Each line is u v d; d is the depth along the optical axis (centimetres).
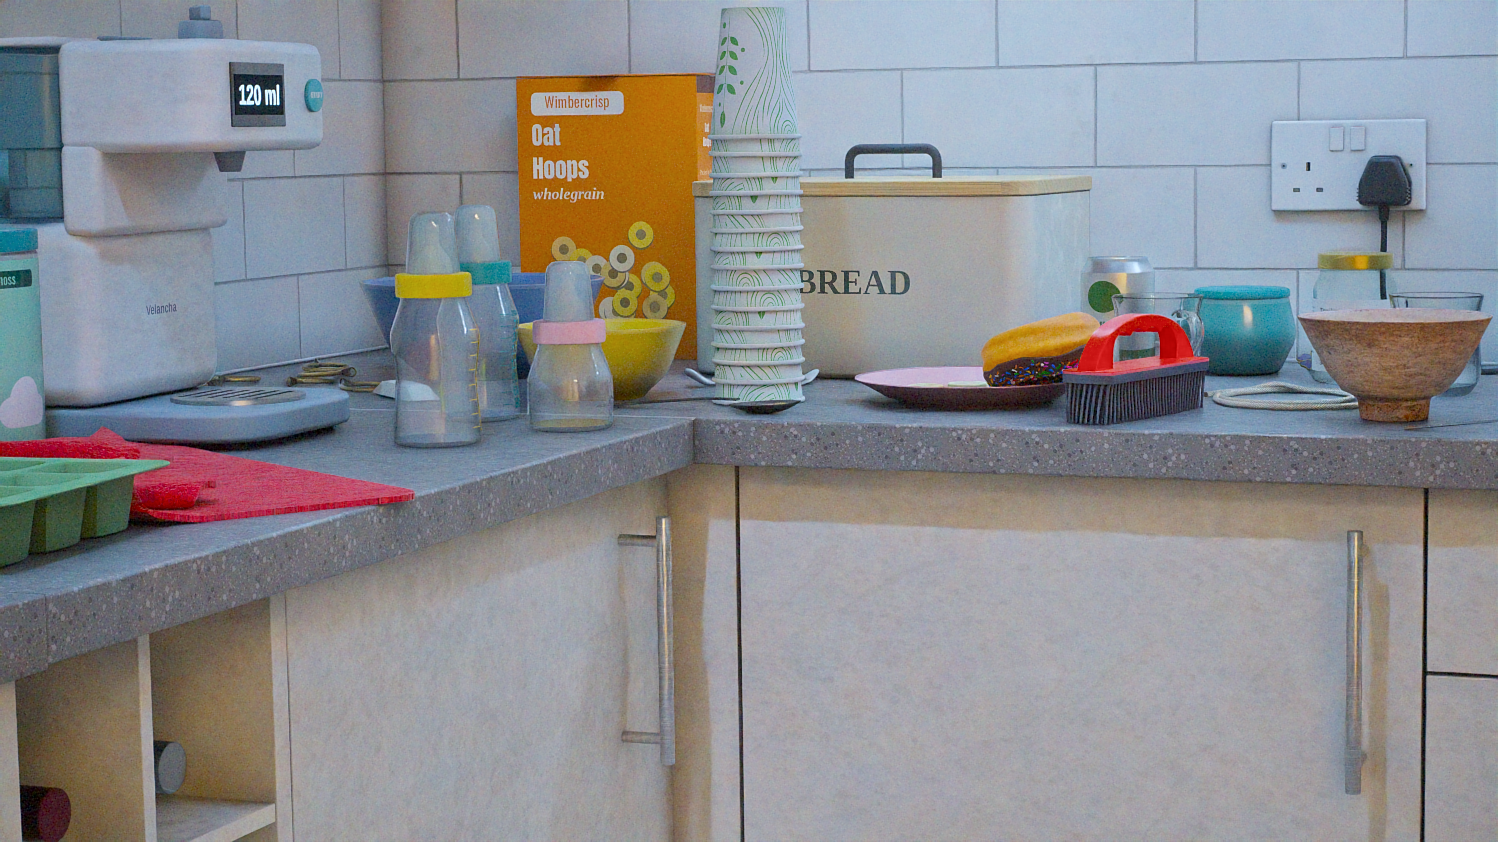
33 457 184.1
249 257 274.9
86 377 207.2
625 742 222.5
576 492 202.9
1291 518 211.4
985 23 274.8
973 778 222.9
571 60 291.2
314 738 176.1
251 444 209.7
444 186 298.1
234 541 159.8
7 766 142.9
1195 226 269.4
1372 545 209.4
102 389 208.2
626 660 222.3
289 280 282.2
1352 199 262.9
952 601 221.9
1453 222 260.6
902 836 225.6
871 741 225.7
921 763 224.3
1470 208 259.9
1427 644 208.8
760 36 230.6
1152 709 216.9
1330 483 206.1
